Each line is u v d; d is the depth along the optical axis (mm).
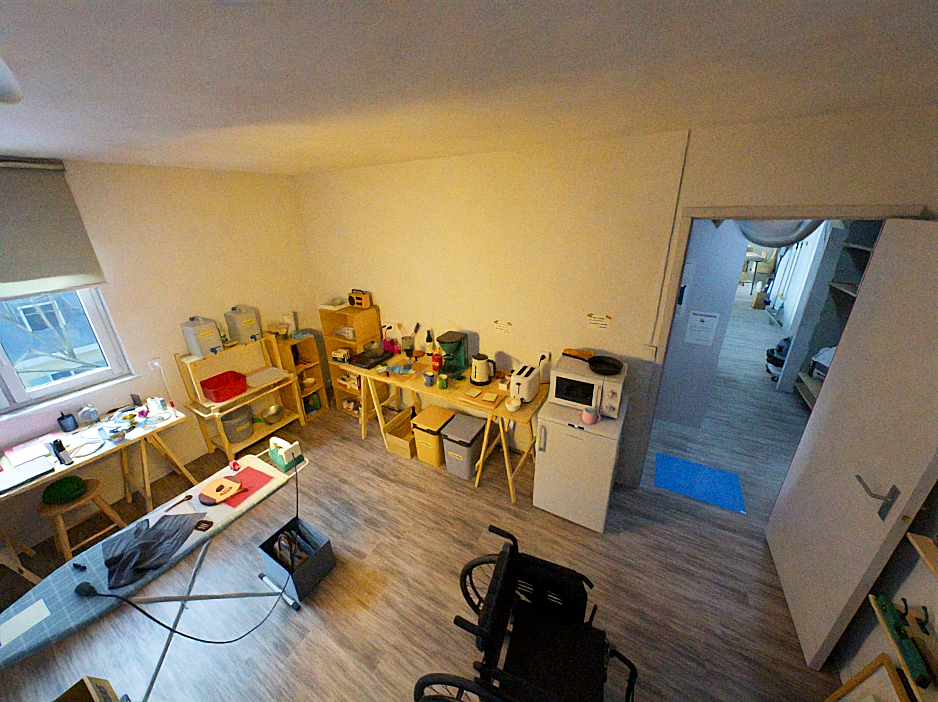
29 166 1976
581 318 2429
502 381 2631
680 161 1856
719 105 1367
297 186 3498
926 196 1462
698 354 2974
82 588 1167
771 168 1688
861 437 1482
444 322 3080
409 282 3140
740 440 3128
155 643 1733
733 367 4522
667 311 2122
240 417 2994
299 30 728
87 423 2370
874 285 1555
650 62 941
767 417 3450
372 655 1675
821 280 3458
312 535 2159
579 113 1451
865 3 664
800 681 1527
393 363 3059
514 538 1401
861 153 1520
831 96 1263
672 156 1875
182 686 1569
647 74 1028
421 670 1615
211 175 2851
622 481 2666
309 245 3699
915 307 1299
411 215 2891
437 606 1881
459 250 2761
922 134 1414
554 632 1412
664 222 1993
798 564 1790
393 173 2848
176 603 1916
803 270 5367
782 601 1846
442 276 2929
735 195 1792
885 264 1503
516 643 1383
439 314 3080
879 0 653
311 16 677
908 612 1215
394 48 825
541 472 2327
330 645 1717
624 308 2259
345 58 871
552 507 2377
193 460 3057
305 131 1637
